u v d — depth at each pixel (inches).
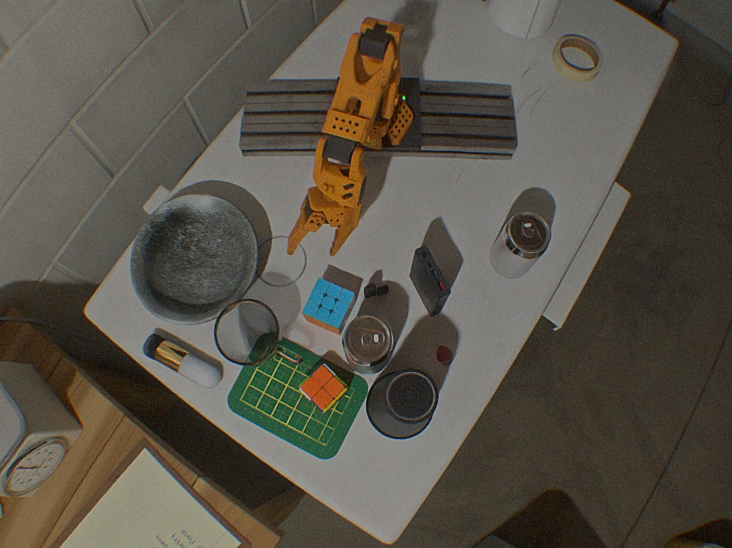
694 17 80.19
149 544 28.71
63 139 30.71
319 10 49.42
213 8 36.21
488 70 37.99
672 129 75.77
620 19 39.95
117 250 43.45
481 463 62.64
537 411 64.35
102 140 34.31
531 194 35.27
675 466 62.14
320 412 31.25
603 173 35.80
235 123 36.58
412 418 24.67
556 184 35.50
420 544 59.92
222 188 35.21
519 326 32.85
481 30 39.06
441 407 31.50
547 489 61.69
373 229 34.48
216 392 31.58
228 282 32.86
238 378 31.73
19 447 24.89
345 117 25.02
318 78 37.63
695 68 79.49
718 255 70.17
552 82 37.82
